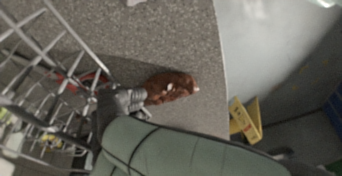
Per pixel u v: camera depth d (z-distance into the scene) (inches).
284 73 55.44
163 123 13.21
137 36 6.24
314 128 79.92
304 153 75.01
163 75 7.77
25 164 12.32
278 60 49.62
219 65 7.69
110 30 5.91
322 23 33.57
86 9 5.00
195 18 5.58
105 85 7.51
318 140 73.88
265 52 46.96
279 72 55.06
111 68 7.74
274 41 42.76
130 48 6.75
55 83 8.52
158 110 11.35
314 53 44.74
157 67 7.80
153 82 7.64
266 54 47.67
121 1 3.86
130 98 4.09
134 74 8.18
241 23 38.74
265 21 37.23
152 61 7.45
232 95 68.43
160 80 7.59
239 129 79.04
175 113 11.77
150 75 8.27
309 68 51.94
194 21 5.69
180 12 5.38
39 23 5.10
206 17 5.52
